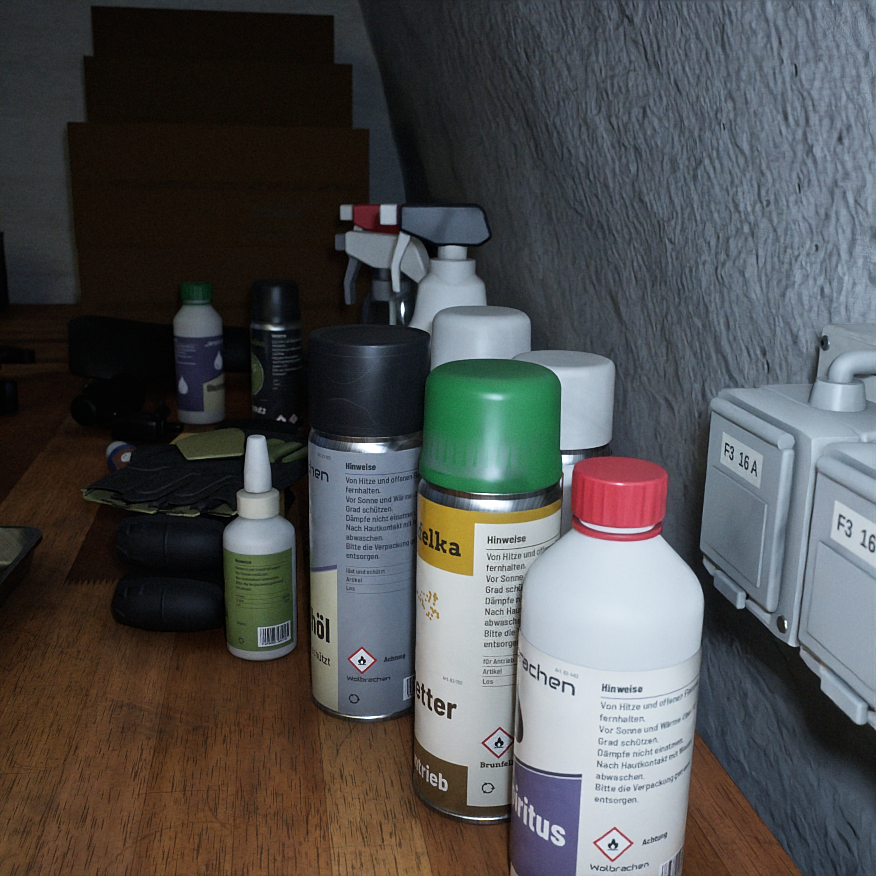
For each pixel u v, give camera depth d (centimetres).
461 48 117.5
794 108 51.3
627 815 37.9
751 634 71.5
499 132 114.0
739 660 74.2
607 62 75.5
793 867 44.9
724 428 42.3
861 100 45.7
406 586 54.5
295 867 44.3
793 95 51.0
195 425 115.9
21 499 90.3
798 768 66.5
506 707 46.0
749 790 74.4
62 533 82.5
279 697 58.2
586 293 98.9
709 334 69.3
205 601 63.6
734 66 56.1
